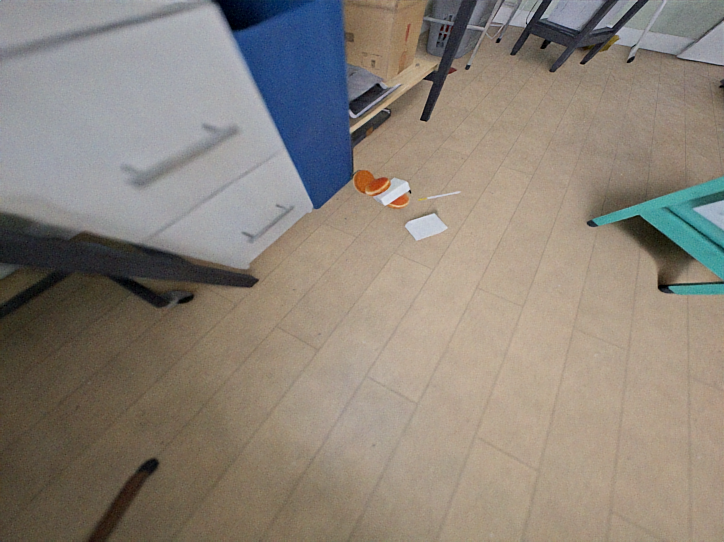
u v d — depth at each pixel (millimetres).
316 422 370
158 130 192
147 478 332
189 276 299
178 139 209
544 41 1154
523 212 610
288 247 536
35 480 328
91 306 455
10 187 146
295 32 241
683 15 1076
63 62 132
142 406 375
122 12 138
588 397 397
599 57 1147
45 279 336
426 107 762
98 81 148
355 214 592
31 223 469
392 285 494
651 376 416
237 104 233
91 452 345
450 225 582
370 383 400
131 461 341
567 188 661
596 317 470
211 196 284
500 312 470
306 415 374
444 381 404
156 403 377
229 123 239
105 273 203
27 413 366
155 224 244
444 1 899
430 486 335
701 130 833
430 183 657
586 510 326
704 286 436
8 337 423
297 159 379
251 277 471
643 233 584
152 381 393
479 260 531
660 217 458
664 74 1066
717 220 417
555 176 686
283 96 274
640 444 366
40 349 414
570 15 921
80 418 365
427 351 428
